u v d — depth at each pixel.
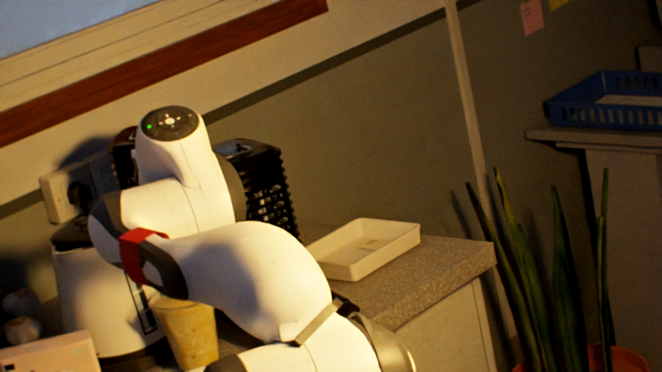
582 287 4.142
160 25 3.021
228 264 1.766
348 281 2.712
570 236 4.083
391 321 2.587
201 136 2.022
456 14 3.649
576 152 4.072
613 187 3.836
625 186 3.815
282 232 1.817
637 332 3.962
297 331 1.716
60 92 2.842
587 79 3.965
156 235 1.912
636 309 3.936
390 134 3.532
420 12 3.574
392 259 2.767
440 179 3.674
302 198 3.341
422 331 2.715
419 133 3.605
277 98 3.263
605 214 3.423
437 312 2.741
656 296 3.886
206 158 2.019
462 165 3.730
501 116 3.826
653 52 4.037
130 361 2.492
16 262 2.817
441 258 2.741
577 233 4.105
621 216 3.855
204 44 3.080
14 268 2.815
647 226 3.822
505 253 3.883
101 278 2.468
